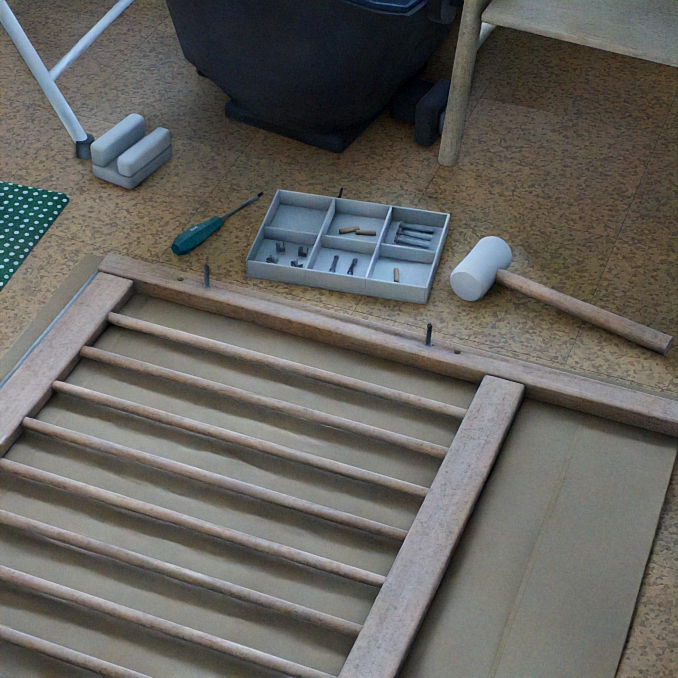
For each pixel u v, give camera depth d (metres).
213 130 2.440
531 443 1.896
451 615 1.687
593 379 1.988
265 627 1.671
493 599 1.705
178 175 2.342
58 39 2.653
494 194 2.315
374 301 2.115
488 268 2.098
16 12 2.724
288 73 2.182
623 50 2.109
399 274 2.156
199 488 1.829
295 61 2.161
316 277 2.124
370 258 2.183
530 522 1.795
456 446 1.856
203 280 2.090
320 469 1.845
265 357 1.982
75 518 1.790
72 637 1.657
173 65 2.592
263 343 2.034
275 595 1.705
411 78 2.435
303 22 2.101
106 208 2.274
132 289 2.097
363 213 2.256
